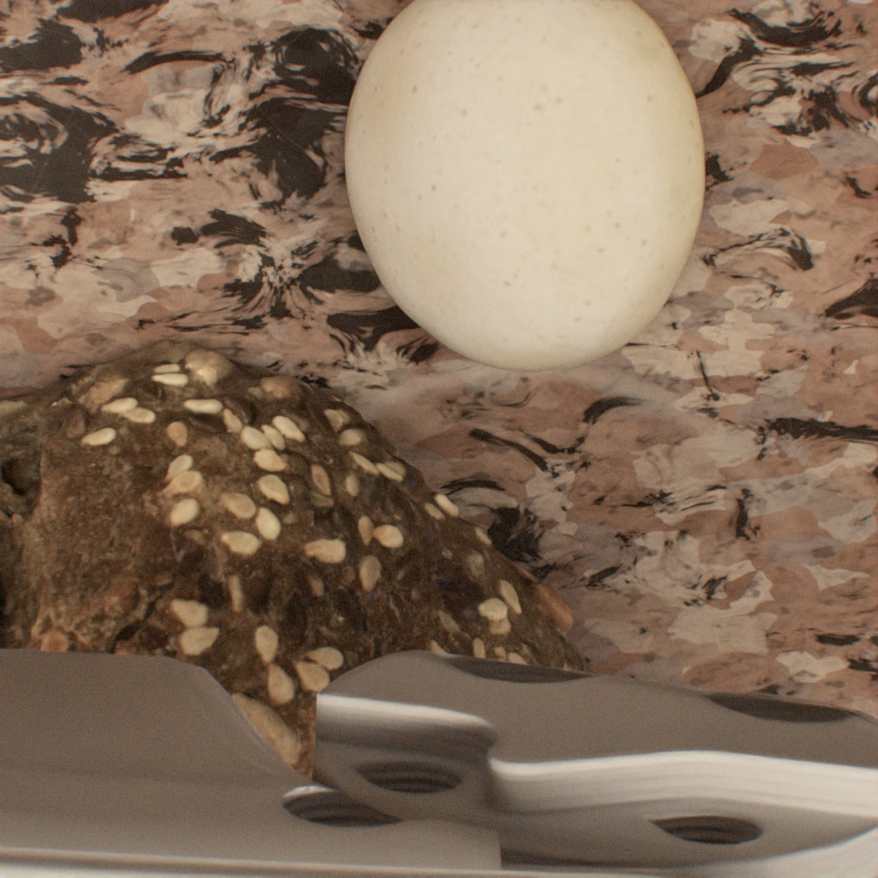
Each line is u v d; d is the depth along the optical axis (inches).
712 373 9.08
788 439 9.12
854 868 2.28
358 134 8.05
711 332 9.05
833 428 9.11
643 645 9.26
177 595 7.81
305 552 7.97
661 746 2.40
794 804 2.36
